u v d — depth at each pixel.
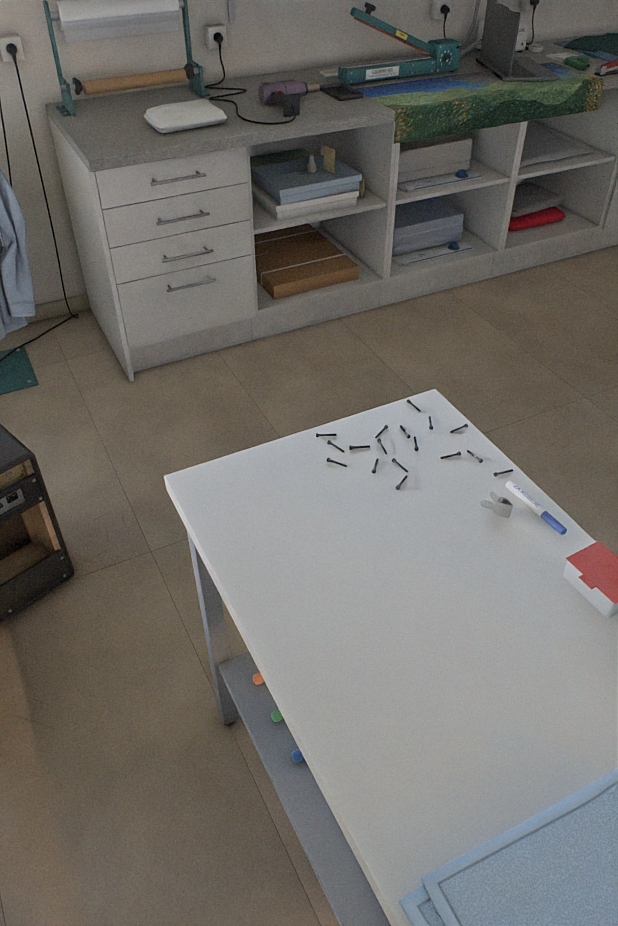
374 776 0.912
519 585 1.139
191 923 1.527
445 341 3.216
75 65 2.785
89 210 2.613
